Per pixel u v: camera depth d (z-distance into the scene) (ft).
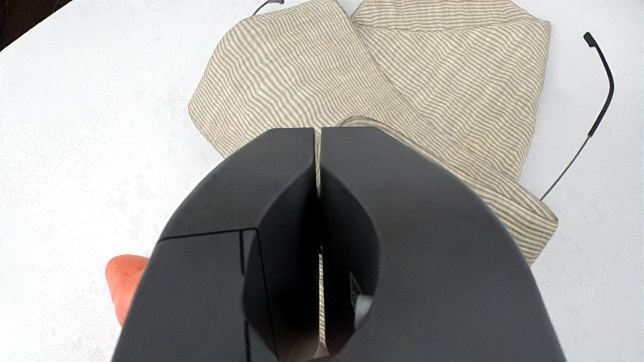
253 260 0.260
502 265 0.232
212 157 0.665
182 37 0.689
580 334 0.618
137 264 0.564
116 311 0.545
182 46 0.687
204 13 0.693
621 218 0.636
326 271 0.397
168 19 0.694
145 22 0.695
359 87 0.606
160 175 0.665
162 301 0.221
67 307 0.646
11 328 0.645
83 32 0.697
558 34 0.672
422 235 0.253
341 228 0.330
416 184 0.300
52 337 0.642
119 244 0.655
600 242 0.633
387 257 0.240
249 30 0.553
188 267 0.239
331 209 0.339
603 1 0.677
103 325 0.642
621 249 0.630
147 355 0.197
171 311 0.216
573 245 0.634
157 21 0.694
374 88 0.620
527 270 0.229
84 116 0.680
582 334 0.618
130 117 0.677
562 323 0.621
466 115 0.628
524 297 0.215
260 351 0.199
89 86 0.685
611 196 0.640
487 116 0.619
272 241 0.298
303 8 0.605
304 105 0.551
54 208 0.665
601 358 0.613
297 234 0.341
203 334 0.206
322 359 0.241
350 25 0.631
